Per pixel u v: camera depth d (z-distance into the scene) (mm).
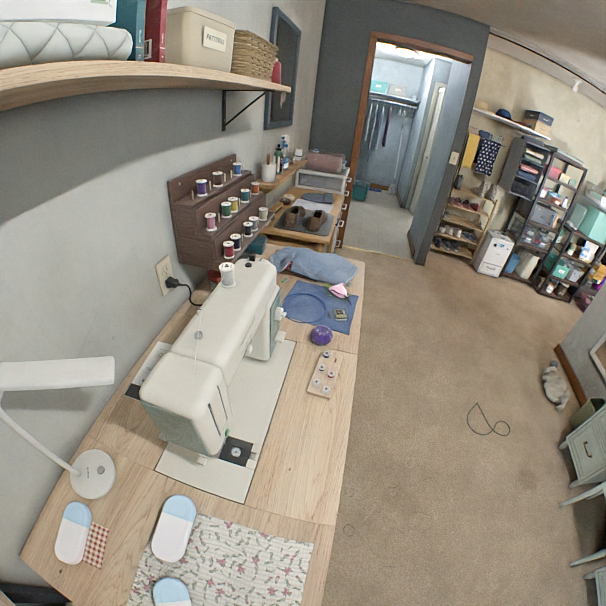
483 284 2745
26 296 334
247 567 367
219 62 429
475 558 835
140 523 388
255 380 710
